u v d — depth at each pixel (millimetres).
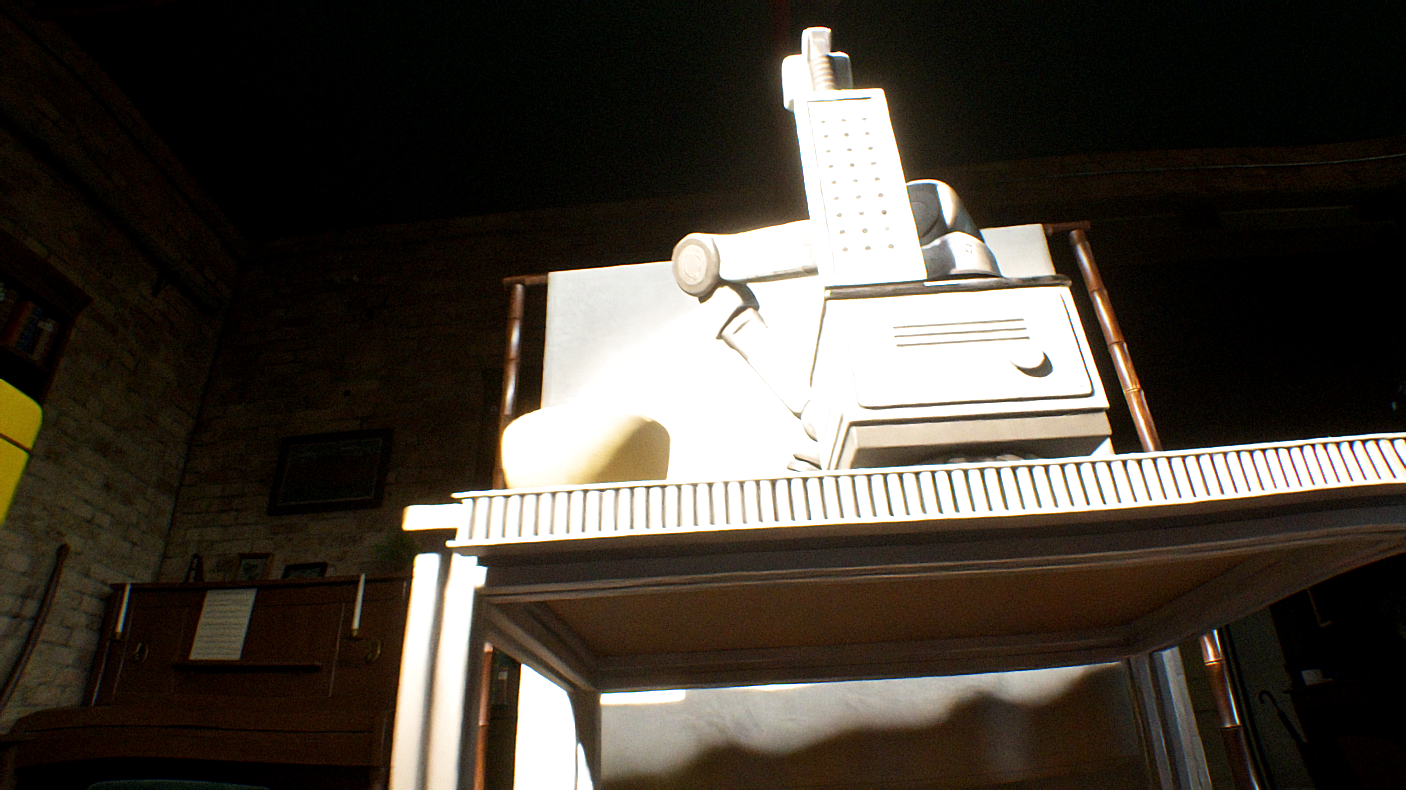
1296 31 3387
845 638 1128
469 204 4294
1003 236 1646
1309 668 5115
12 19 2928
